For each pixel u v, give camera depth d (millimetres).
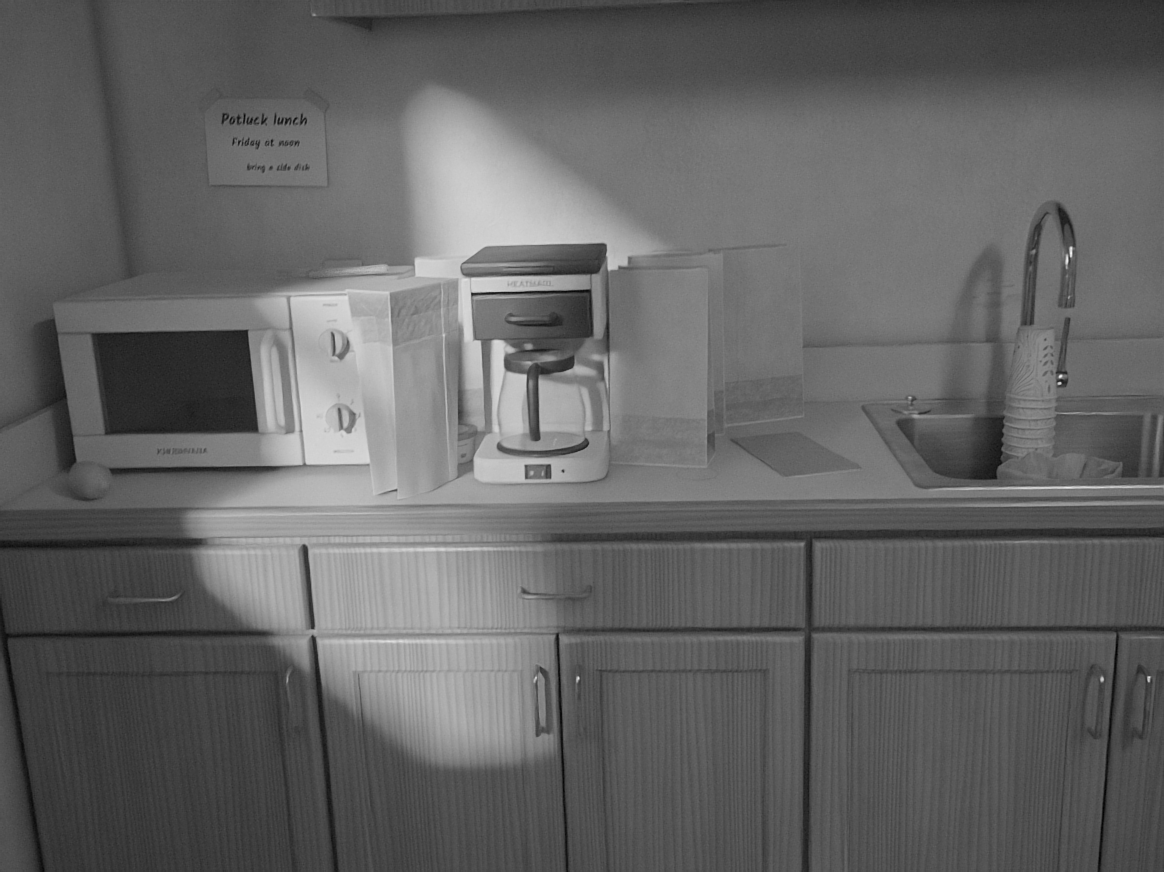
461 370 2027
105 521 1689
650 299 1759
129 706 1786
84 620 1746
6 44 1826
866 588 1659
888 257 2130
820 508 1617
